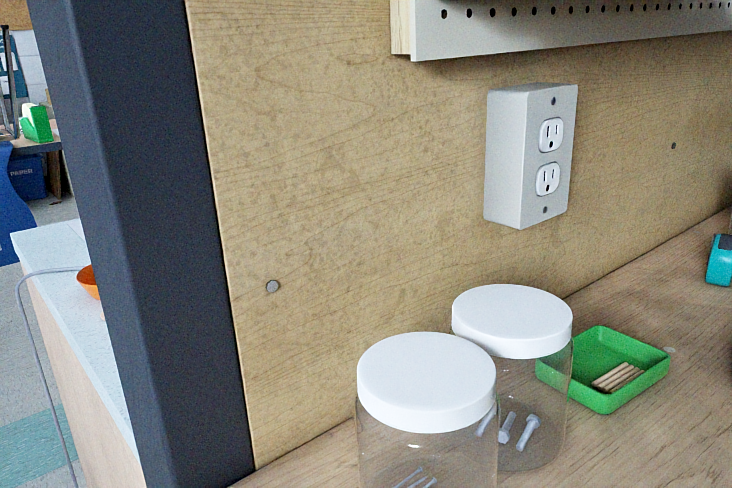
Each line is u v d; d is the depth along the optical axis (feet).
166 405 1.153
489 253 1.735
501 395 1.566
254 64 1.081
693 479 1.253
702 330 1.838
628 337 1.701
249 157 1.126
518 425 1.446
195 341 1.157
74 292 2.337
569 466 1.306
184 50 0.990
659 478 1.260
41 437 5.224
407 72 1.332
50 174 13.597
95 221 1.118
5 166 6.218
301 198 1.232
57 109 1.120
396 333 1.554
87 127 0.957
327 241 1.311
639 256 2.454
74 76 0.933
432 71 1.383
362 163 1.317
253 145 1.124
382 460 1.351
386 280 1.473
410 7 1.177
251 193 1.150
